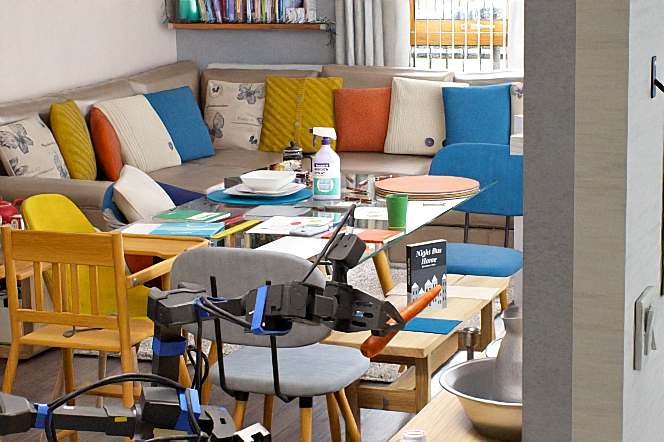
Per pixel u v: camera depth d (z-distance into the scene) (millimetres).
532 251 1785
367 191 5686
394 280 7495
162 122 8555
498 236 7572
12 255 4364
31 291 6201
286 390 4339
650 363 1950
